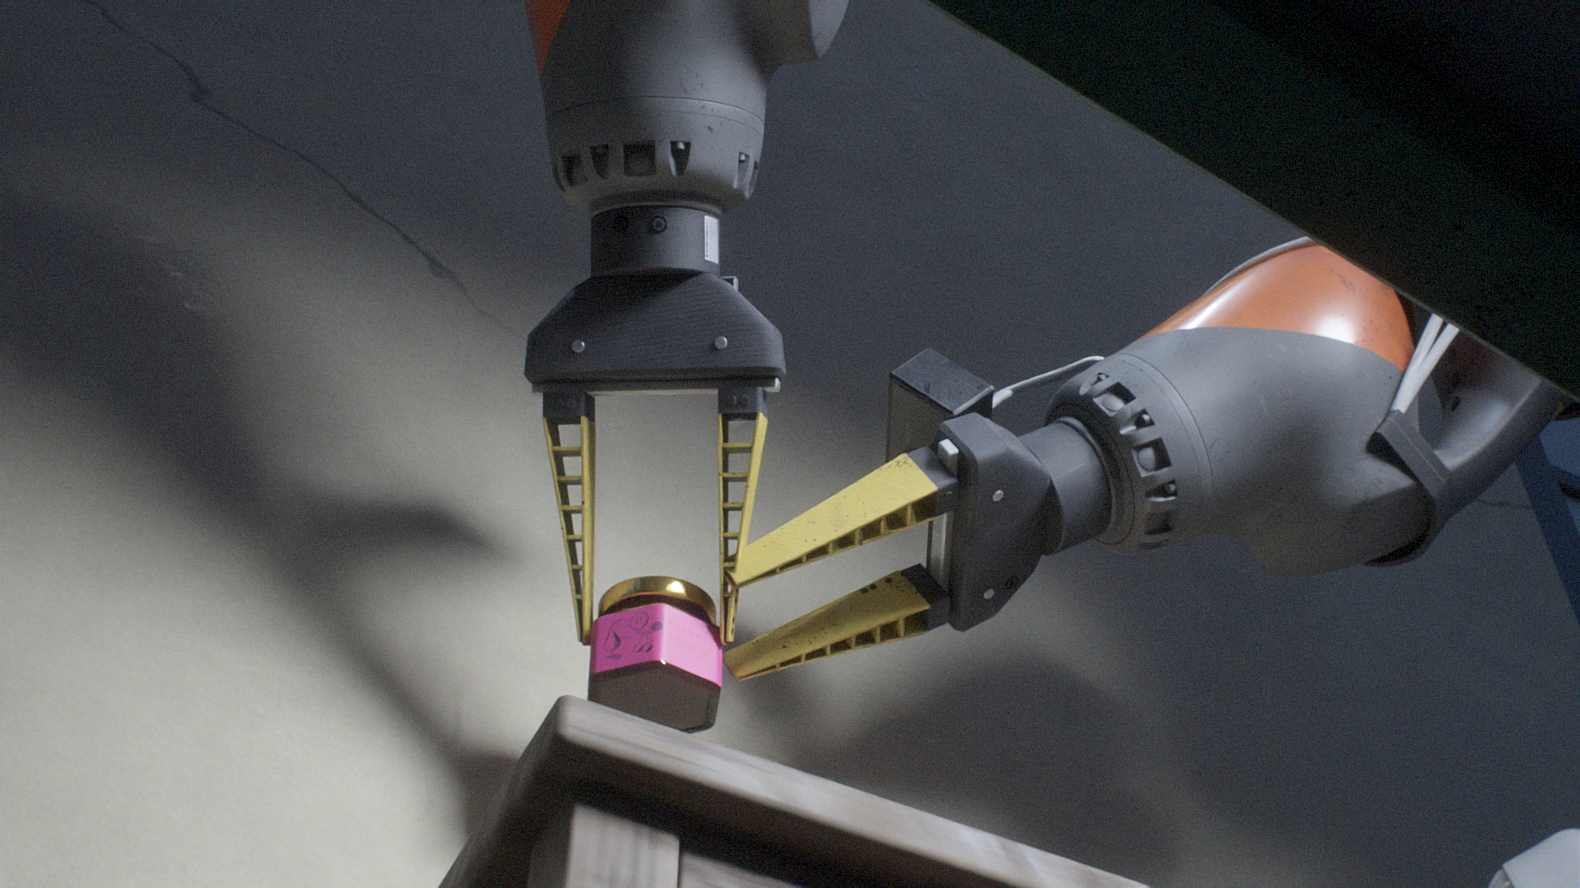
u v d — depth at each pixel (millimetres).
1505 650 1513
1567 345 437
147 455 1041
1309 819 1268
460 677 1034
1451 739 1400
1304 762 1306
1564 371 441
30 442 1012
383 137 1321
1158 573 1378
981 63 1797
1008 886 633
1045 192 1684
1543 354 438
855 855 623
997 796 1154
